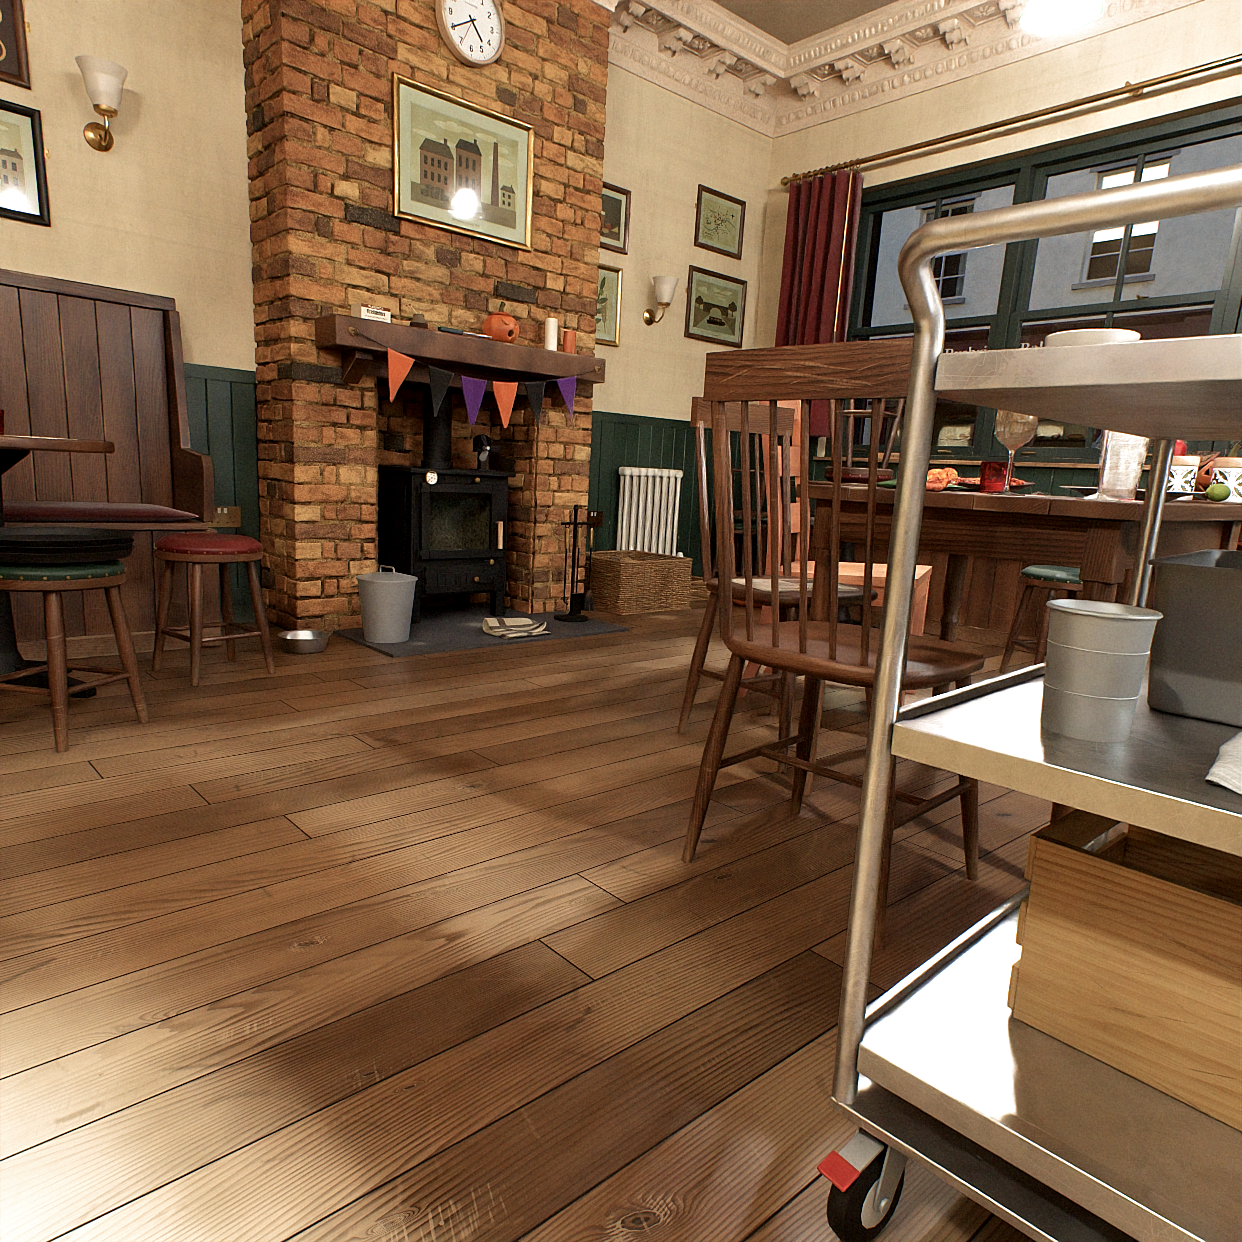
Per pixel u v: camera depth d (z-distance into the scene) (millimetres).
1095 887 853
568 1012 1212
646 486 5107
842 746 2477
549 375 3907
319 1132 983
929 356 735
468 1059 1109
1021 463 4403
